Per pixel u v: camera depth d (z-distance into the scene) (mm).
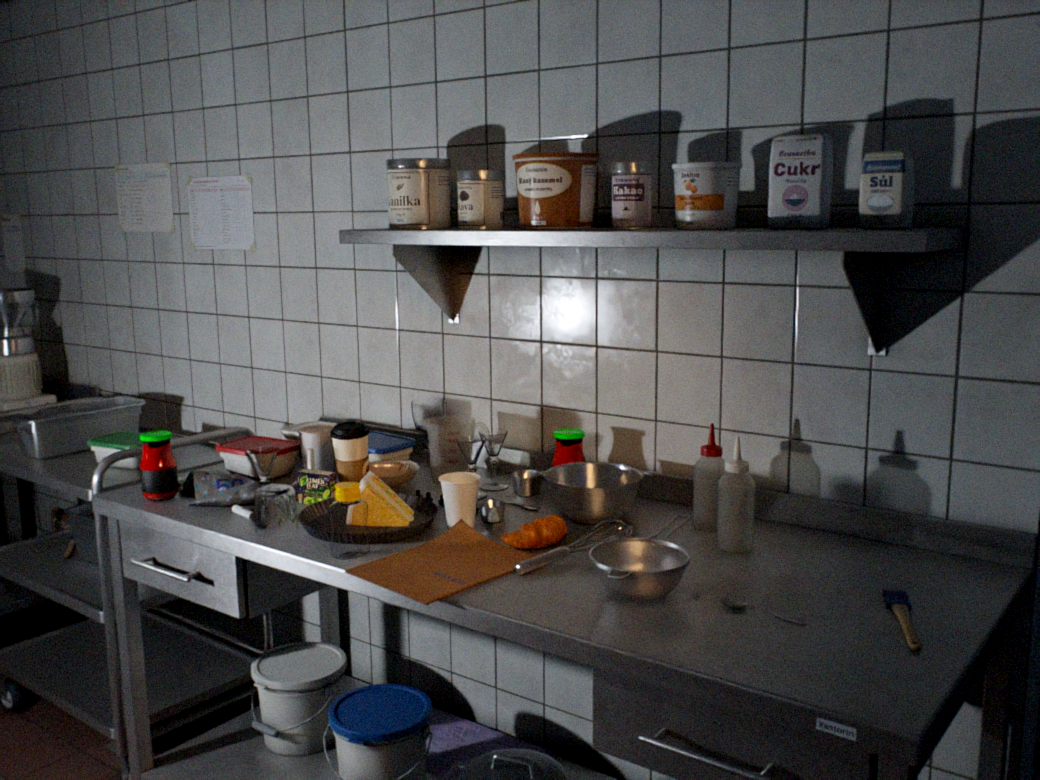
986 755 1766
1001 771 1756
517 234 1997
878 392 1851
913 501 1842
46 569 2876
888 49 1751
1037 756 2395
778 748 1327
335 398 2751
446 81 2352
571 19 2123
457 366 2465
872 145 1790
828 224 1853
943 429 1791
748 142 1929
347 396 2720
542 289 2274
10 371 3297
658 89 2026
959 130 1701
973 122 1687
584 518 1970
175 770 2376
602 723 1500
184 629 3214
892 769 1236
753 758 1352
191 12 2871
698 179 1806
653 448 2161
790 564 1761
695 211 1821
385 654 2786
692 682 1363
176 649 3085
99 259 3355
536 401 2333
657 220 2065
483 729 2542
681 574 1591
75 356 3539
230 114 2836
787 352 1945
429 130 2404
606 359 2199
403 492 2241
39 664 2995
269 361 2897
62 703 2747
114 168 3217
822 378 1911
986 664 1575
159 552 2163
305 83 2635
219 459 2759
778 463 1992
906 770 1225
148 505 2168
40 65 3391
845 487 1916
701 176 1802
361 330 2649
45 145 3448
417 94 2410
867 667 1366
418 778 2231
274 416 2922
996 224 1688
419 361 2539
